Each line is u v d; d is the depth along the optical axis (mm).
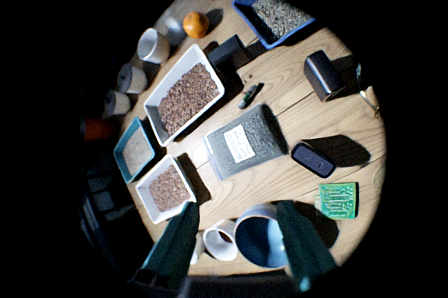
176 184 421
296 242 79
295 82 251
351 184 222
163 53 347
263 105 284
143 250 2162
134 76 374
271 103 276
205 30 299
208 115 346
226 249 330
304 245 75
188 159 395
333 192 237
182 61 324
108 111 449
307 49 231
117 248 1258
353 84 207
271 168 293
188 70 349
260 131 271
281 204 117
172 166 413
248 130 279
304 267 64
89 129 457
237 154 291
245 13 258
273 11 233
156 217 471
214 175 361
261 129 271
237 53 242
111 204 2850
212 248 324
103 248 742
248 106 298
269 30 244
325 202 246
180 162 410
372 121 200
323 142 243
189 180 394
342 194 231
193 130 373
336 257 386
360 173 219
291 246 90
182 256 87
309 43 228
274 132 281
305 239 78
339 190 232
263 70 274
